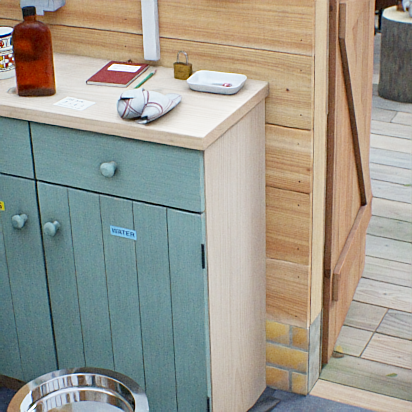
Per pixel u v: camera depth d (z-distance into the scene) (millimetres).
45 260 2616
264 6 2434
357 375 2959
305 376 2846
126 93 2290
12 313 2742
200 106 2376
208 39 2539
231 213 2469
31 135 2450
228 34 2508
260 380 2868
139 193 2377
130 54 2658
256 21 2460
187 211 2344
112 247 2483
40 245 2588
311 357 2854
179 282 2435
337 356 3043
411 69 4714
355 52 2827
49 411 1859
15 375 2845
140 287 2497
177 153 2283
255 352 2791
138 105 2271
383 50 4766
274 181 2624
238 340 2660
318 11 2419
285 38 2445
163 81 2528
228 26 2499
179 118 2316
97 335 2632
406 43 4666
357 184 3112
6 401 2894
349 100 2789
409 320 3199
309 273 2705
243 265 2598
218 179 2366
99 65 2647
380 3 5046
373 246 3617
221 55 2540
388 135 4463
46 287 2643
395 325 3178
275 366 2881
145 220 2402
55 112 2376
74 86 2518
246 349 2724
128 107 2282
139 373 2622
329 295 2886
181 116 2326
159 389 2614
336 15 2526
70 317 2648
